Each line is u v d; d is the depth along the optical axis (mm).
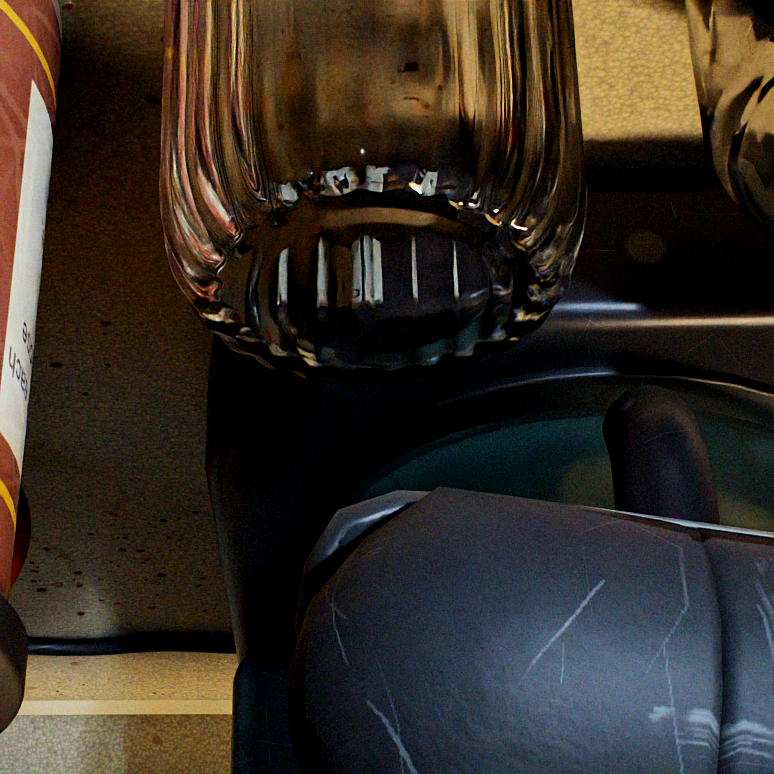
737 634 95
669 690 93
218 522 458
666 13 358
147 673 657
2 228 303
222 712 683
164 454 512
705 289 378
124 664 649
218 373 426
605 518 101
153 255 426
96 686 666
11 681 281
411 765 93
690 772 93
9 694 285
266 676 519
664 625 94
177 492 533
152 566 577
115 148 391
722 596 97
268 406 404
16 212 310
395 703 94
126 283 436
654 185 394
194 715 682
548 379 392
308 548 468
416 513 101
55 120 349
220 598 601
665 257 383
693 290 378
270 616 506
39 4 335
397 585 96
